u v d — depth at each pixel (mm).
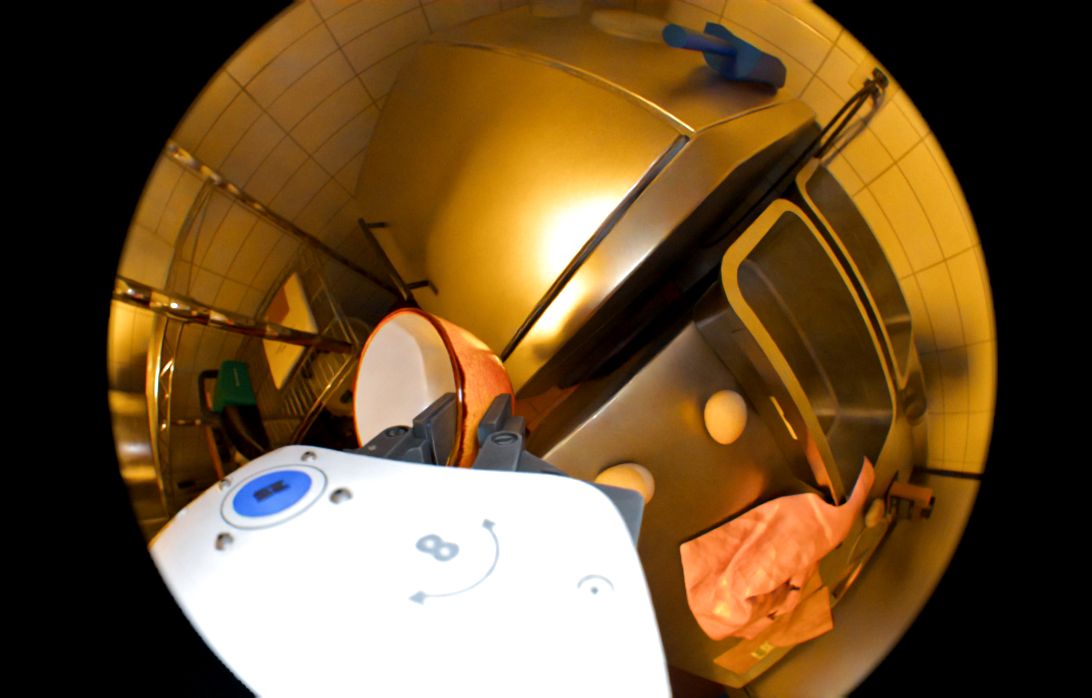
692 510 236
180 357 232
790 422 181
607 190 180
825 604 157
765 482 234
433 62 187
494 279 270
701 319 232
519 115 183
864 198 187
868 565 184
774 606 165
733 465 239
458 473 52
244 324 183
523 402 1150
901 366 148
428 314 120
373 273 831
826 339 213
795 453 202
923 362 178
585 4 182
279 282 469
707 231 383
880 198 149
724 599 199
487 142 210
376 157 310
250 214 286
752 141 128
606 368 719
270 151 220
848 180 197
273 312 433
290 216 401
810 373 242
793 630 168
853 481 151
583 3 184
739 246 160
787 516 189
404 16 149
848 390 207
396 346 160
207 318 121
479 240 262
